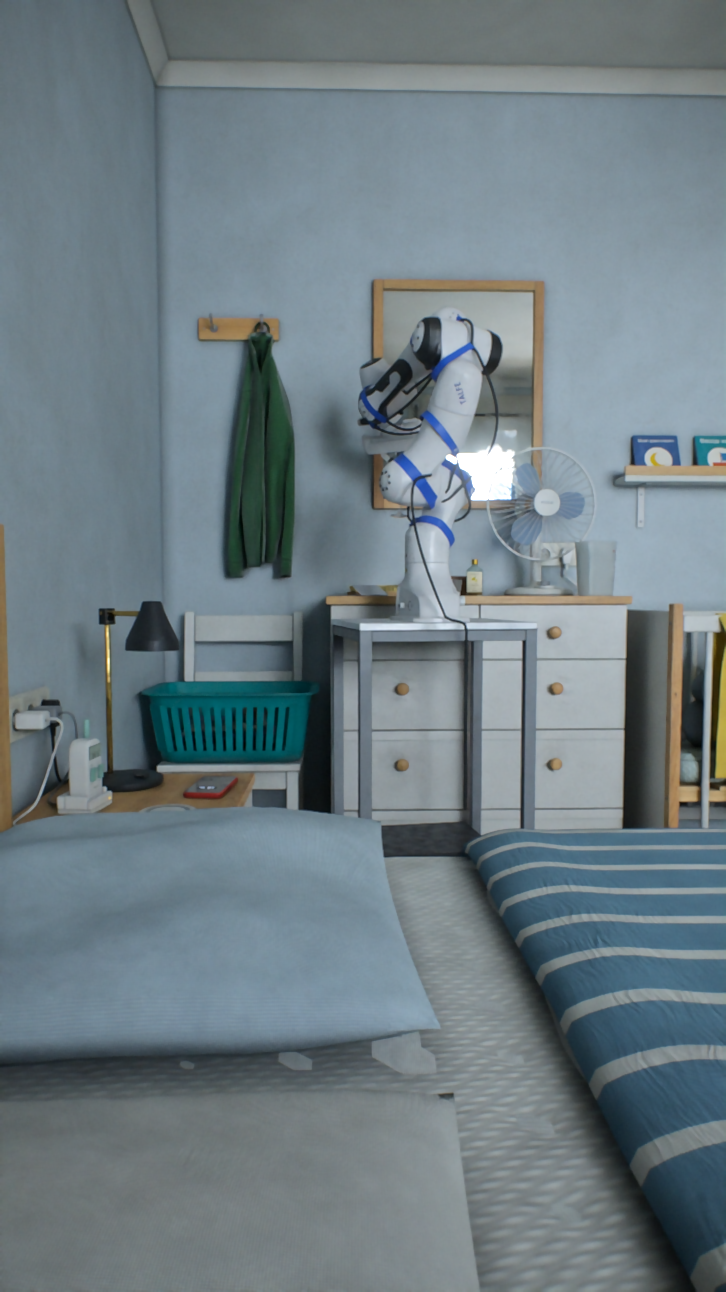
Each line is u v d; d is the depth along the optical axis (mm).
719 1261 454
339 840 994
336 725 2269
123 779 1678
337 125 2757
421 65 2700
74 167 1884
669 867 1083
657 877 1043
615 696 2424
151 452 2661
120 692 2272
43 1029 671
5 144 1491
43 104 1685
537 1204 539
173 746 2468
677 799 2240
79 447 1915
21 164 1566
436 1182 463
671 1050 637
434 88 2750
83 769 1480
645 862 1104
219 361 2795
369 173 2770
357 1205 411
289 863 898
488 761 2426
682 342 2835
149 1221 370
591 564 2875
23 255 1575
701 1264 458
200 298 2780
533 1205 537
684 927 882
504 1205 535
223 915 757
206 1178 411
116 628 2233
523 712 1969
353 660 2407
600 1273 481
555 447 2846
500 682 2412
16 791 1534
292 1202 400
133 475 2424
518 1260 491
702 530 2878
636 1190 548
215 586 2843
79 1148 439
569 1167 570
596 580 2879
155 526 2716
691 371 2842
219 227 2767
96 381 2053
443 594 1992
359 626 1878
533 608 2401
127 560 2352
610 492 2861
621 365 2834
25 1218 364
